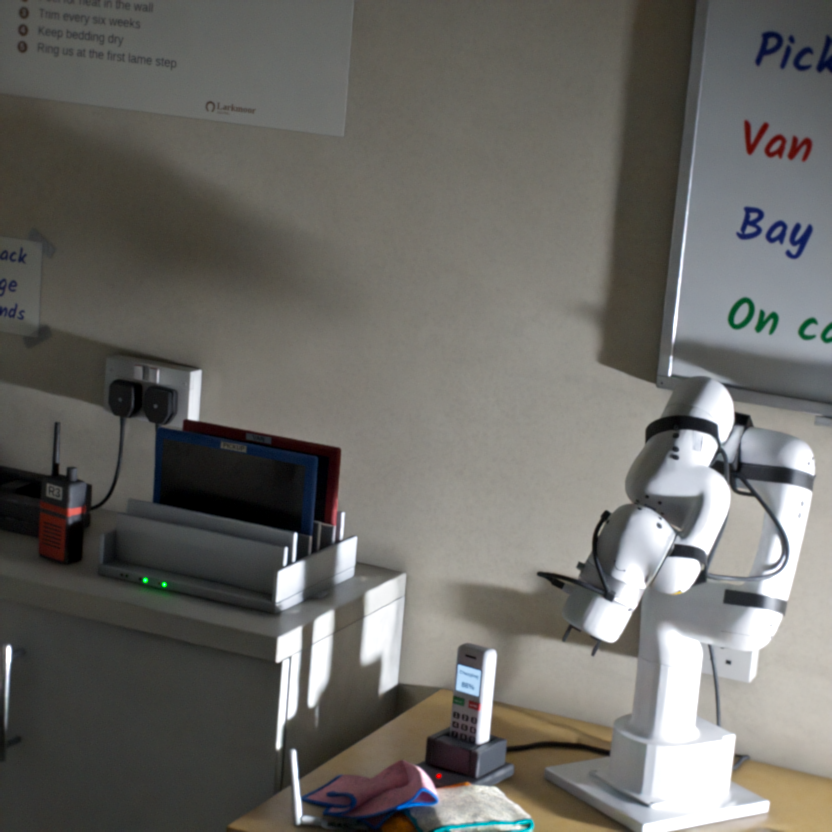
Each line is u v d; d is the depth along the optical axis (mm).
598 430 3098
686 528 2686
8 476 3375
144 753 3065
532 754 3031
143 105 3319
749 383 2982
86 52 3346
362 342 3231
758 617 2782
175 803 3057
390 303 3201
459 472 3198
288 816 2758
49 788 3144
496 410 3158
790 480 2794
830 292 2915
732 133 2936
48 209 3421
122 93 3331
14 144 3428
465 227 3133
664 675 2847
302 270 3253
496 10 3061
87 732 3100
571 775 2925
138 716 3060
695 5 2942
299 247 3249
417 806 2736
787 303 2942
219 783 3021
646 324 3043
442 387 3188
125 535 3131
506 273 3118
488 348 3148
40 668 3117
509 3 3052
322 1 3168
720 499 2713
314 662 3028
